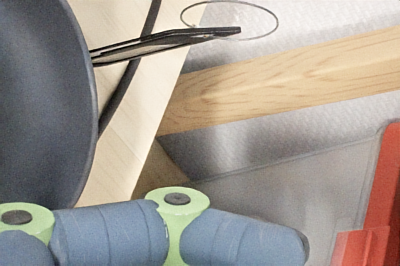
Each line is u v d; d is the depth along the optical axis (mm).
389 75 750
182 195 239
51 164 419
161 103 539
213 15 823
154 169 926
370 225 707
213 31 440
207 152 960
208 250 231
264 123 906
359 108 859
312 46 792
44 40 425
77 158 414
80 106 421
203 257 232
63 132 423
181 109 843
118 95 504
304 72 776
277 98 801
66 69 424
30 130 425
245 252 227
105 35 510
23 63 427
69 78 424
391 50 740
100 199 488
